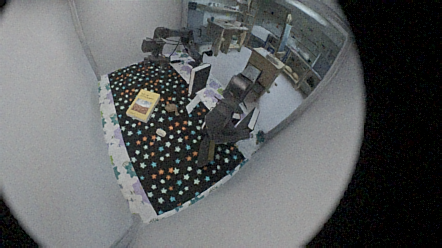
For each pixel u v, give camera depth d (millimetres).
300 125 283
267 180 213
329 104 128
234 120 507
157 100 802
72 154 264
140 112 724
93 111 623
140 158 588
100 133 605
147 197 460
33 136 126
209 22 2217
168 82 941
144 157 592
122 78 975
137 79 963
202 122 729
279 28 2103
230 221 155
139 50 1041
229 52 2821
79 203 167
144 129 694
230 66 2411
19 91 101
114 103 809
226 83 2050
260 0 2105
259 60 1399
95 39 733
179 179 524
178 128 704
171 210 421
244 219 131
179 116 755
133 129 692
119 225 245
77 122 383
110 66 999
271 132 568
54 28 266
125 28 808
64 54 375
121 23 756
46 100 213
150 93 819
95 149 452
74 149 288
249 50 3137
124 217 316
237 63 2522
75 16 476
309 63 1516
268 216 90
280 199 105
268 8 2049
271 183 183
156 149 623
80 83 533
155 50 615
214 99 845
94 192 264
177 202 448
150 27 911
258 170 328
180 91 884
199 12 1341
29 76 141
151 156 598
